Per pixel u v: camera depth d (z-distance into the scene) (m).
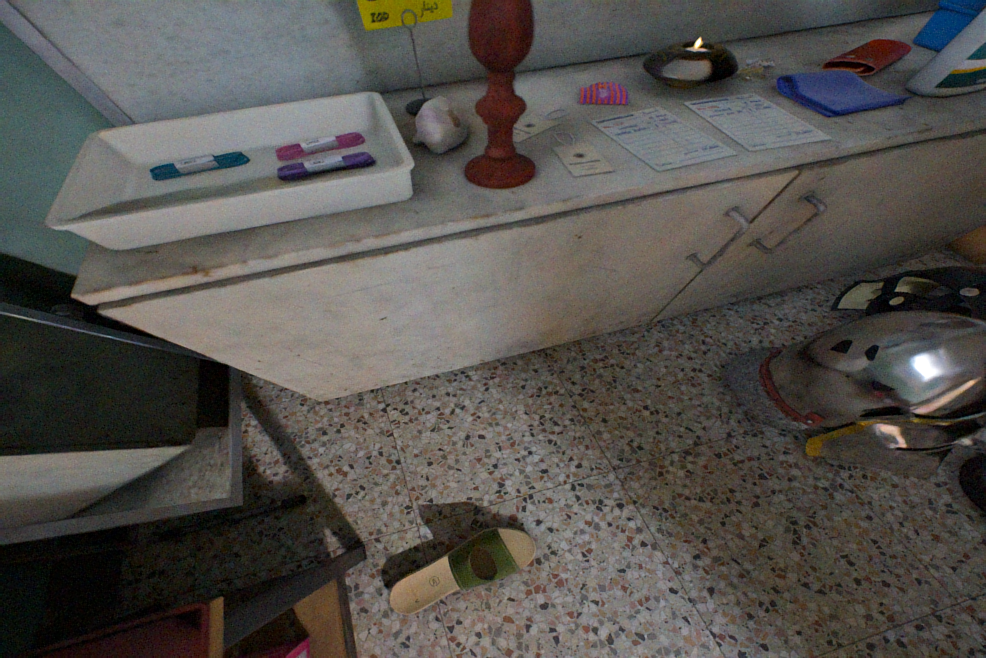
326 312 0.398
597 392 0.754
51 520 0.400
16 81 0.385
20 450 0.407
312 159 0.360
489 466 0.677
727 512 0.619
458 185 0.354
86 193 0.313
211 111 0.444
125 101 0.412
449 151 0.391
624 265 0.480
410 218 0.328
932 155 0.420
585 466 0.670
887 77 0.451
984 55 0.373
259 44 0.396
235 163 0.380
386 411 0.747
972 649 0.510
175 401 0.596
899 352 0.450
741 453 0.673
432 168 0.373
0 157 0.446
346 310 0.405
